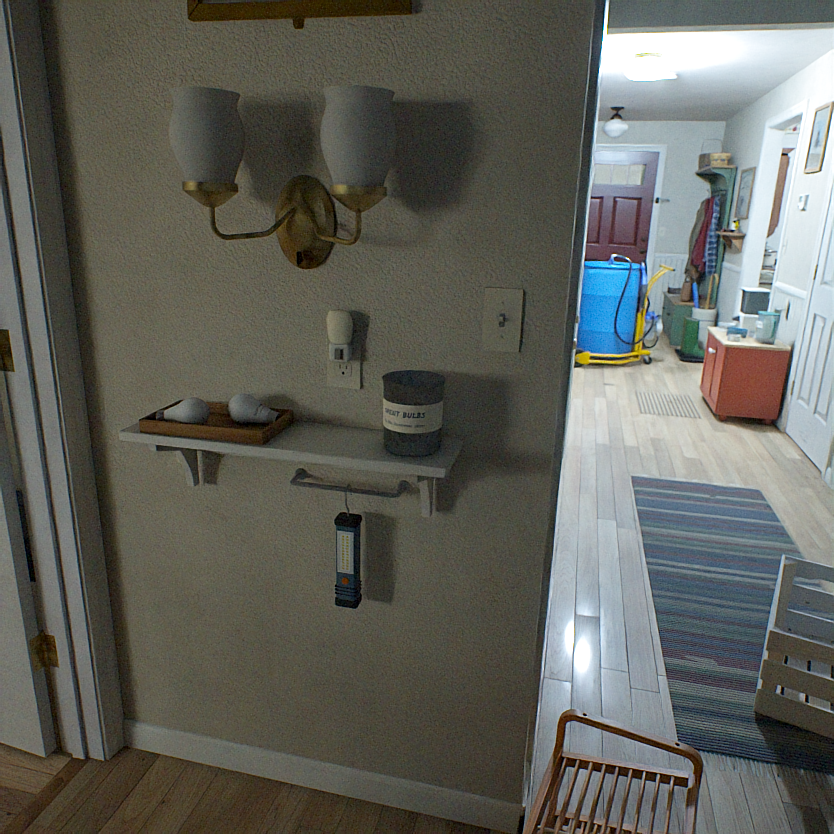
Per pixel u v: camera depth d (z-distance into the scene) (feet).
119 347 4.675
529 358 4.033
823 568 7.175
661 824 5.126
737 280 20.542
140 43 4.049
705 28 10.584
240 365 4.496
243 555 4.922
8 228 4.324
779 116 17.387
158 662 5.410
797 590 7.362
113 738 5.580
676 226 26.331
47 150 4.309
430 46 3.683
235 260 4.296
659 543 9.480
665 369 20.234
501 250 3.896
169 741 5.573
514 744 4.831
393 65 3.754
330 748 5.242
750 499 11.053
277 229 4.140
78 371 4.754
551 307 3.920
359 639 4.891
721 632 7.493
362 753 5.181
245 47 3.913
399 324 4.162
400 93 3.786
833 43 13.496
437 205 3.910
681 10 10.464
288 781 5.388
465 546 4.482
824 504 10.978
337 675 5.028
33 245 4.348
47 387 4.634
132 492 4.997
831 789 5.487
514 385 4.100
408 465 3.800
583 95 3.576
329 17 3.762
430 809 5.128
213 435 4.078
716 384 15.440
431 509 4.357
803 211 14.816
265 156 4.064
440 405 3.909
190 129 3.597
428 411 3.843
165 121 4.148
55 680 5.417
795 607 8.019
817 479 12.025
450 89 3.720
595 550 9.257
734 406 15.060
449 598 4.621
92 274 4.565
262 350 4.428
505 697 4.739
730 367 14.851
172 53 4.021
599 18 3.824
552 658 6.992
